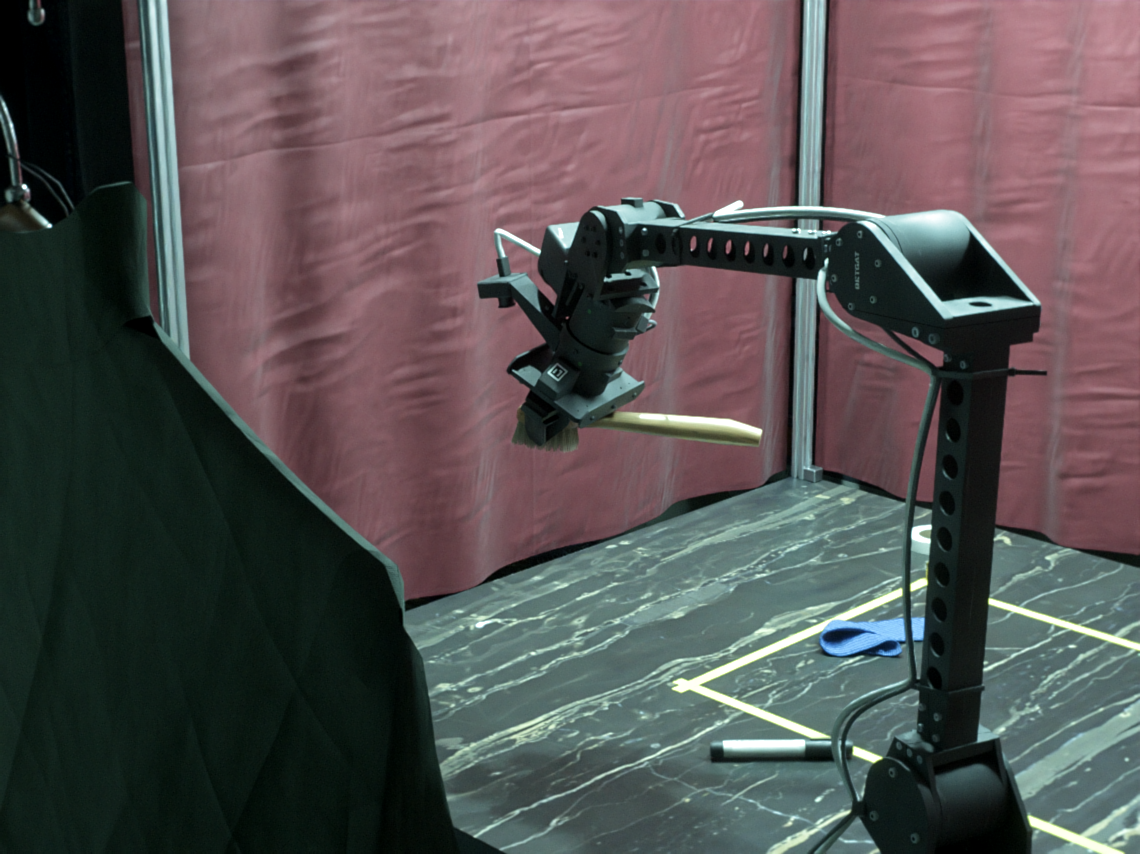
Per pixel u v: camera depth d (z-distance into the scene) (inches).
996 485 55.93
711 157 100.13
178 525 28.99
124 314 29.06
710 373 103.52
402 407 88.88
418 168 86.34
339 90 82.68
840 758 59.90
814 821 71.30
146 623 29.60
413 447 89.69
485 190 89.48
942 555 56.61
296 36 80.83
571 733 78.18
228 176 79.42
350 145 83.78
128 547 29.93
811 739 75.85
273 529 27.34
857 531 99.85
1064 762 75.62
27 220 30.66
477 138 88.25
